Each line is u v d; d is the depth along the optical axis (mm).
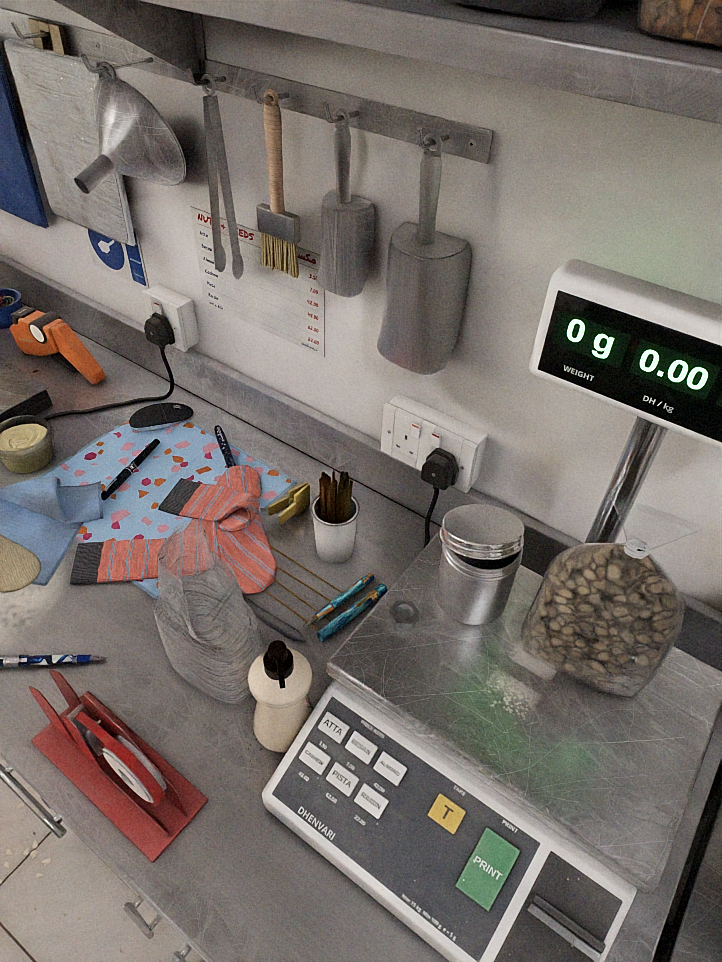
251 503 995
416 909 631
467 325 823
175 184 958
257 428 1188
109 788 745
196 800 738
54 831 817
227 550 980
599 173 634
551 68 389
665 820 616
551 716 684
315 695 835
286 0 463
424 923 626
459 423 914
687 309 544
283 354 1066
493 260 752
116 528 1017
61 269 1329
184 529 1014
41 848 1503
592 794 631
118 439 1158
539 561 950
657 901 686
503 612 772
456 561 701
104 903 1431
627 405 612
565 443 836
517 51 395
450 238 760
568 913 602
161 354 1181
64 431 1171
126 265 1184
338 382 1026
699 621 839
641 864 590
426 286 760
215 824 727
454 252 743
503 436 890
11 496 1020
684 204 606
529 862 625
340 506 915
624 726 679
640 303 555
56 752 771
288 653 701
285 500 1023
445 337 810
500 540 688
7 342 1357
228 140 884
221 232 990
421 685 705
